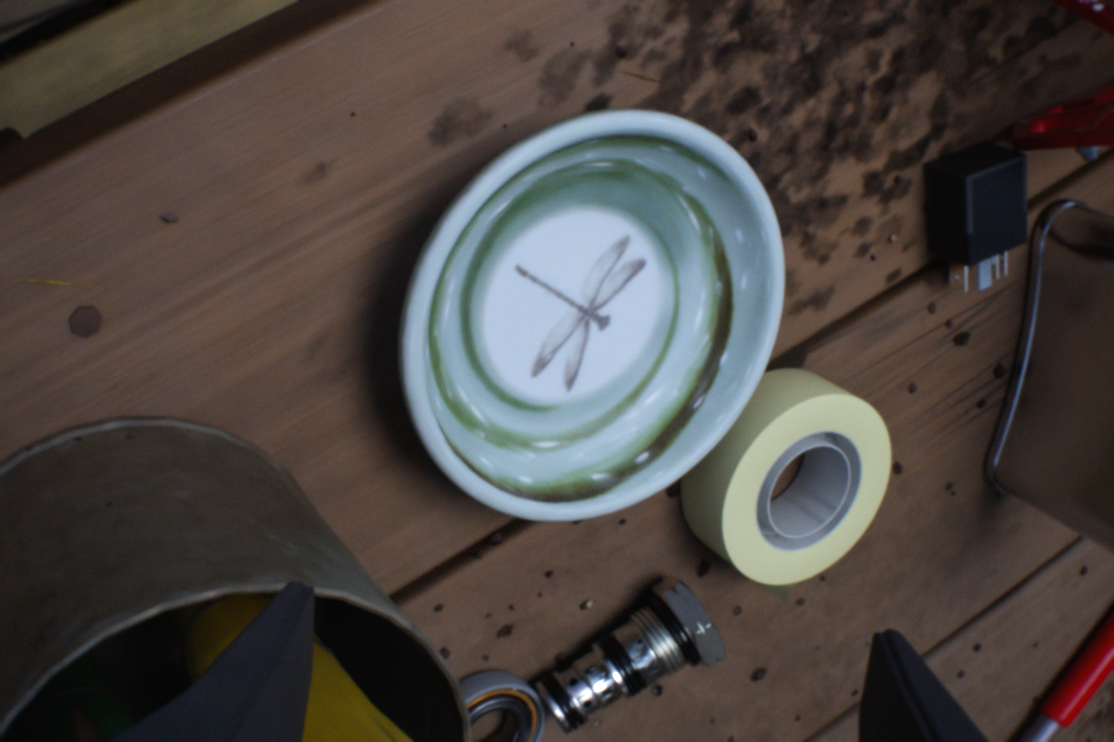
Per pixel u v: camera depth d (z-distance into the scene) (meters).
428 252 0.286
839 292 0.377
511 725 0.368
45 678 0.221
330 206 0.298
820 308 0.376
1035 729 0.493
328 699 0.234
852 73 0.352
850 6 0.344
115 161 0.272
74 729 0.245
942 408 0.414
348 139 0.294
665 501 0.374
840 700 0.441
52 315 0.277
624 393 0.340
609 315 0.331
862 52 0.352
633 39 0.318
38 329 0.276
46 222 0.270
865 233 0.373
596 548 0.368
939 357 0.406
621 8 0.314
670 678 0.400
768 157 0.348
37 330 0.276
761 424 0.355
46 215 0.269
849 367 0.389
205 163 0.281
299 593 0.153
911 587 0.438
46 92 0.775
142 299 0.285
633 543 0.374
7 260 0.268
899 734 0.141
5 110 0.768
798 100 0.346
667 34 0.322
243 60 0.280
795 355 0.376
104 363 0.286
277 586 0.236
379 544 0.335
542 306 0.321
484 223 0.303
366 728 0.225
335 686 0.240
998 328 0.414
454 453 0.306
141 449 0.279
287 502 0.281
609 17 0.313
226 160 0.283
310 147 0.291
